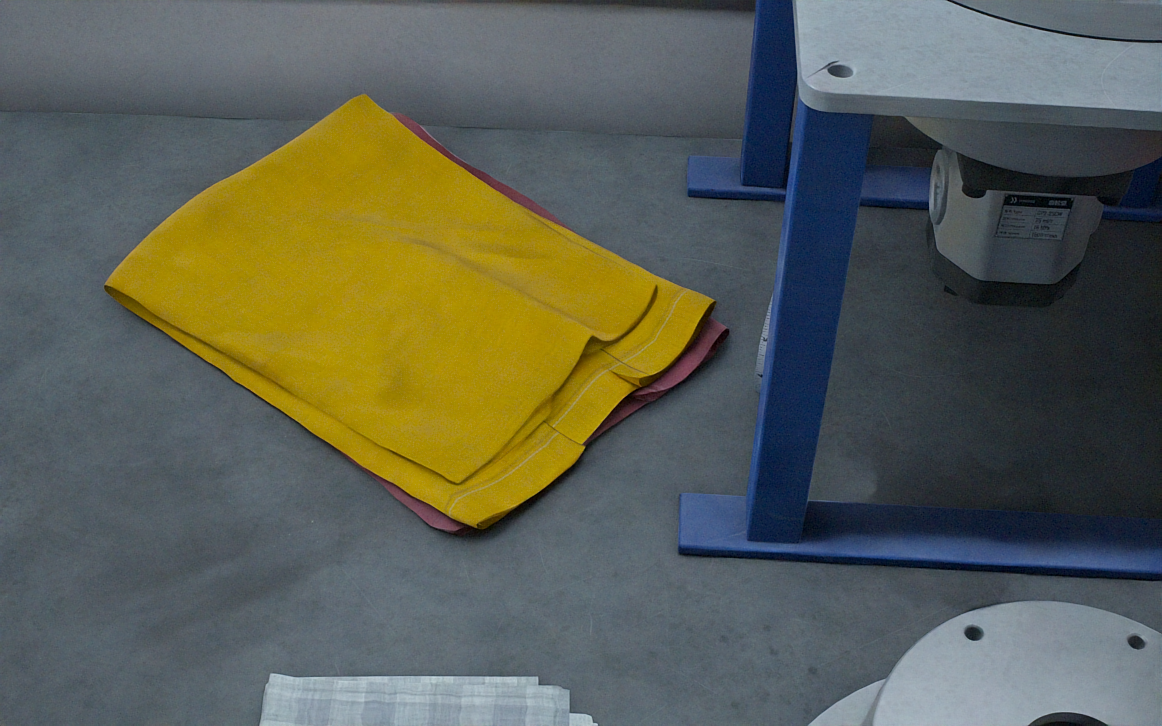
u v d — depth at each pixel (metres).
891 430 0.915
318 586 0.835
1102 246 1.035
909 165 1.098
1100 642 0.654
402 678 0.786
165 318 0.965
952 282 0.864
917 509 0.861
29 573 0.841
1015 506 0.873
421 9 1.083
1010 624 0.662
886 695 0.637
